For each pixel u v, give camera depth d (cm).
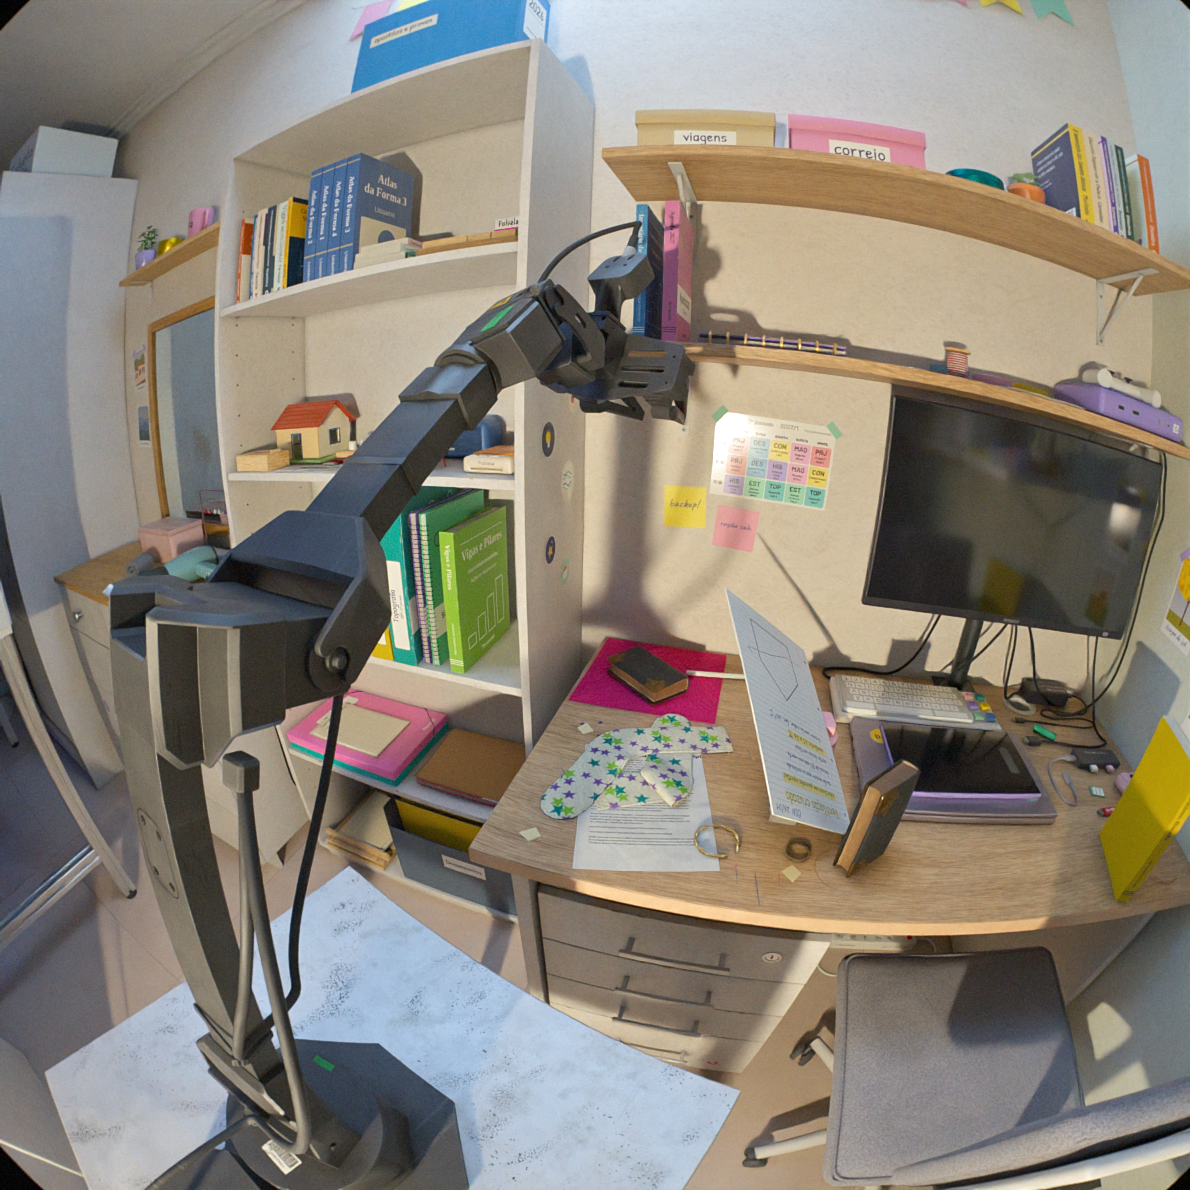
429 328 96.7
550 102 57.9
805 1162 56.9
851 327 78.9
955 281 69.9
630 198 80.3
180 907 14.8
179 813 14.7
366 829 132.5
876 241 71.8
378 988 38.5
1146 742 59.4
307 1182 14.9
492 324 30.6
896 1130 37.0
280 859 128.3
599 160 78.5
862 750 73.0
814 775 59.7
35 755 133.7
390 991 38.4
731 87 66.6
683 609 105.5
